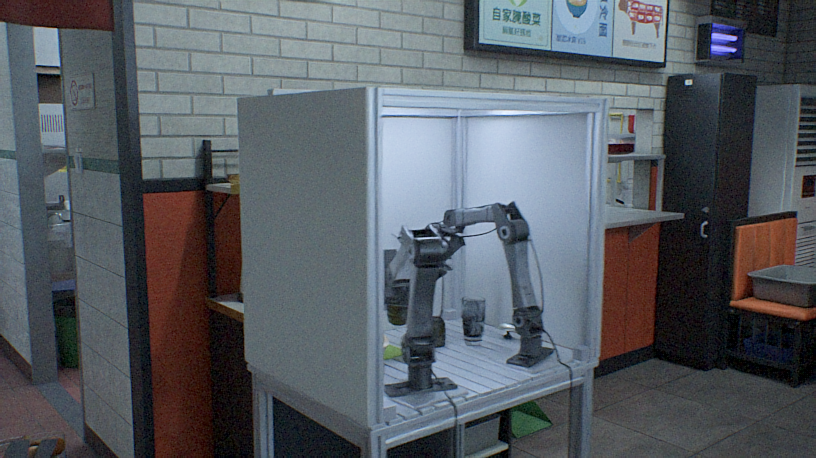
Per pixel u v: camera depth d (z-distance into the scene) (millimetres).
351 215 1640
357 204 1617
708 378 4331
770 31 5220
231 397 2598
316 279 1785
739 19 4927
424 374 1849
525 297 2120
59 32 3167
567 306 2267
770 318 4243
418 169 2486
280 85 2796
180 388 2667
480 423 3279
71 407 3871
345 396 1725
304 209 1802
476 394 1874
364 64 3034
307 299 1828
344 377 1722
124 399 2917
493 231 2495
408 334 1874
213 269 2655
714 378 4331
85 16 2366
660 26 4238
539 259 2341
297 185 1819
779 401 3967
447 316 2601
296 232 1843
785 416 3759
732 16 4865
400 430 1735
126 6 2402
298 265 1849
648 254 4545
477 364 2115
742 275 4434
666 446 3393
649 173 4470
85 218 3125
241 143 2045
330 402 1782
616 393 4076
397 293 2064
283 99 1837
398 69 3146
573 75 3898
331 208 1703
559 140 2236
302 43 2835
